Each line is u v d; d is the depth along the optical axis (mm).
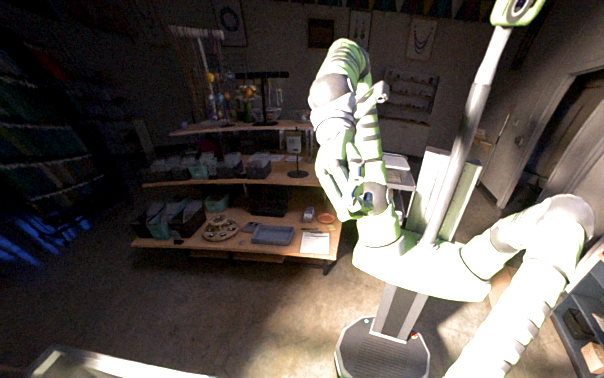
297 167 1741
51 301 1882
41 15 3824
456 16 3295
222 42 3751
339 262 2468
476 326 2054
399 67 3973
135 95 4466
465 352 357
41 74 2098
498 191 3884
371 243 819
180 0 3430
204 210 1895
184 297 2036
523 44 3000
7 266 2170
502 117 3555
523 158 3147
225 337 1808
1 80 2000
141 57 3978
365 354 1502
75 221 2702
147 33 3728
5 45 2023
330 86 298
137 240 1762
